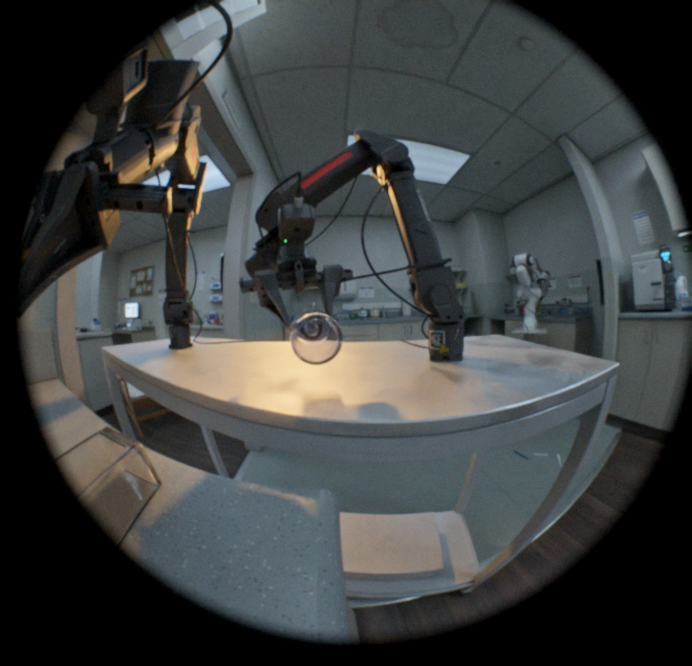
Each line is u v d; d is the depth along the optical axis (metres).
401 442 0.135
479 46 0.292
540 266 1.865
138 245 2.305
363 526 0.377
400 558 0.234
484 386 0.172
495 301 2.375
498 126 0.912
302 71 0.612
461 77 0.582
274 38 0.322
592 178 0.648
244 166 1.048
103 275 1.822
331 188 0.341
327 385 0.217
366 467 1.012
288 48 0.419
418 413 0.142
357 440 0.139
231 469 0.844
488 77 0.504
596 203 0.620
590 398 0.104
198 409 0.163
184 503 0.052
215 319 2.460
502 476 0.675
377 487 0.826
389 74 0.667
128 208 0.053
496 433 0.123
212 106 0.487
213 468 0.798
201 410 0.162
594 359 0.139
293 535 0.057
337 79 0.709
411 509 0.631
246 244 1.185
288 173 1.693
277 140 1.211
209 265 2.576
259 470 0.901
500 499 0.518
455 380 0.202
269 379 0.231
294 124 1.072
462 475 0.799
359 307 2.758
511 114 0.737
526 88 0.442
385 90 0.803
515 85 0.467
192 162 0.204
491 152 1.244
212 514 0.055
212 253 2.585
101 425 0.064
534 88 0.403
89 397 0.520
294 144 1.297
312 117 1.028
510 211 2.242
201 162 0.275
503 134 0.977
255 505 0.075
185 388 0.165
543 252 1.784
